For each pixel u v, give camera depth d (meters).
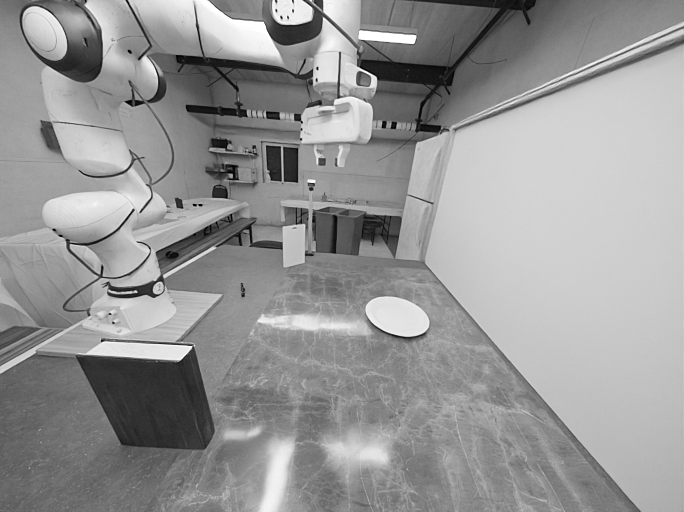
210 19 0.420
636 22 1.223
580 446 0.441
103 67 0.397
